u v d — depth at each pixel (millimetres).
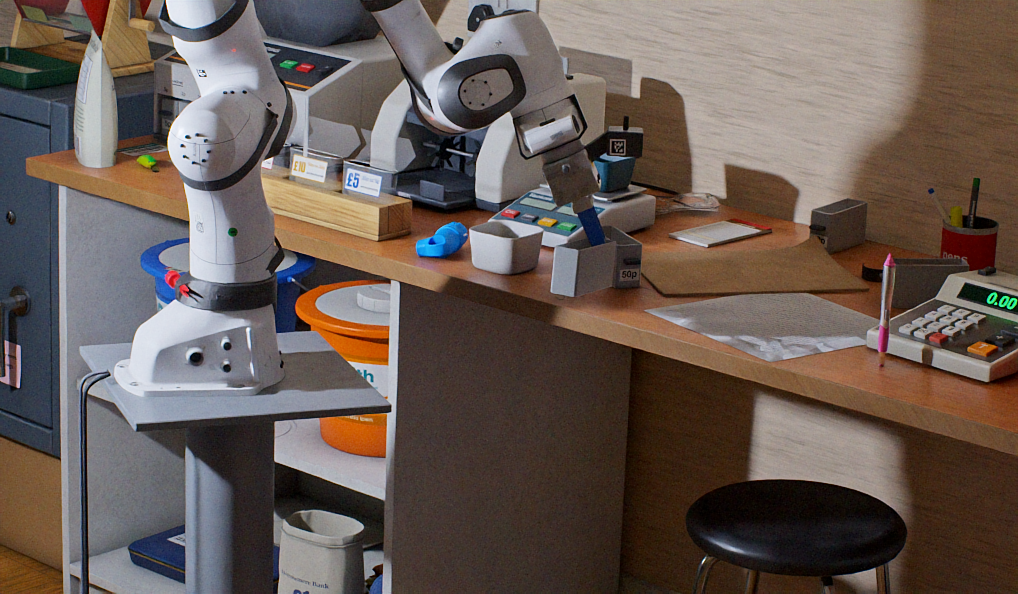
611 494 4374
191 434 3598
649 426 4391
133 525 4621
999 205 3875
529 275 3748
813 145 4075
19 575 4668
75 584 4545
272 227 3543
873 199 4020
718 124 4187
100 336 4473
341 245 3863
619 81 4302
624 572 4484
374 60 4288
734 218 4080
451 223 3849
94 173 4223
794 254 3897
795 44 4063
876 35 3963
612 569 4420
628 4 4262
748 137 4154
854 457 4129
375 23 4416
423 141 4229
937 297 3553
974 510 3998
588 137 4163
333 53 4311
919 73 3925
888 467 4089
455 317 3990
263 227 3521
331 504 4855
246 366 3542
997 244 3889
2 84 4560
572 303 3623
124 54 4663
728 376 4264
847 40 3999
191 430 3596
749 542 3697
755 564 3685
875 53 3970
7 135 4543
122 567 4522
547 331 4160
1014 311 3476
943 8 3877
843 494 3886
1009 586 3979
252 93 3501
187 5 3437
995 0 3816
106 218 4428
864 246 3976
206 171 3415
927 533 4062
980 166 3885
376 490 4021
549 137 3455
